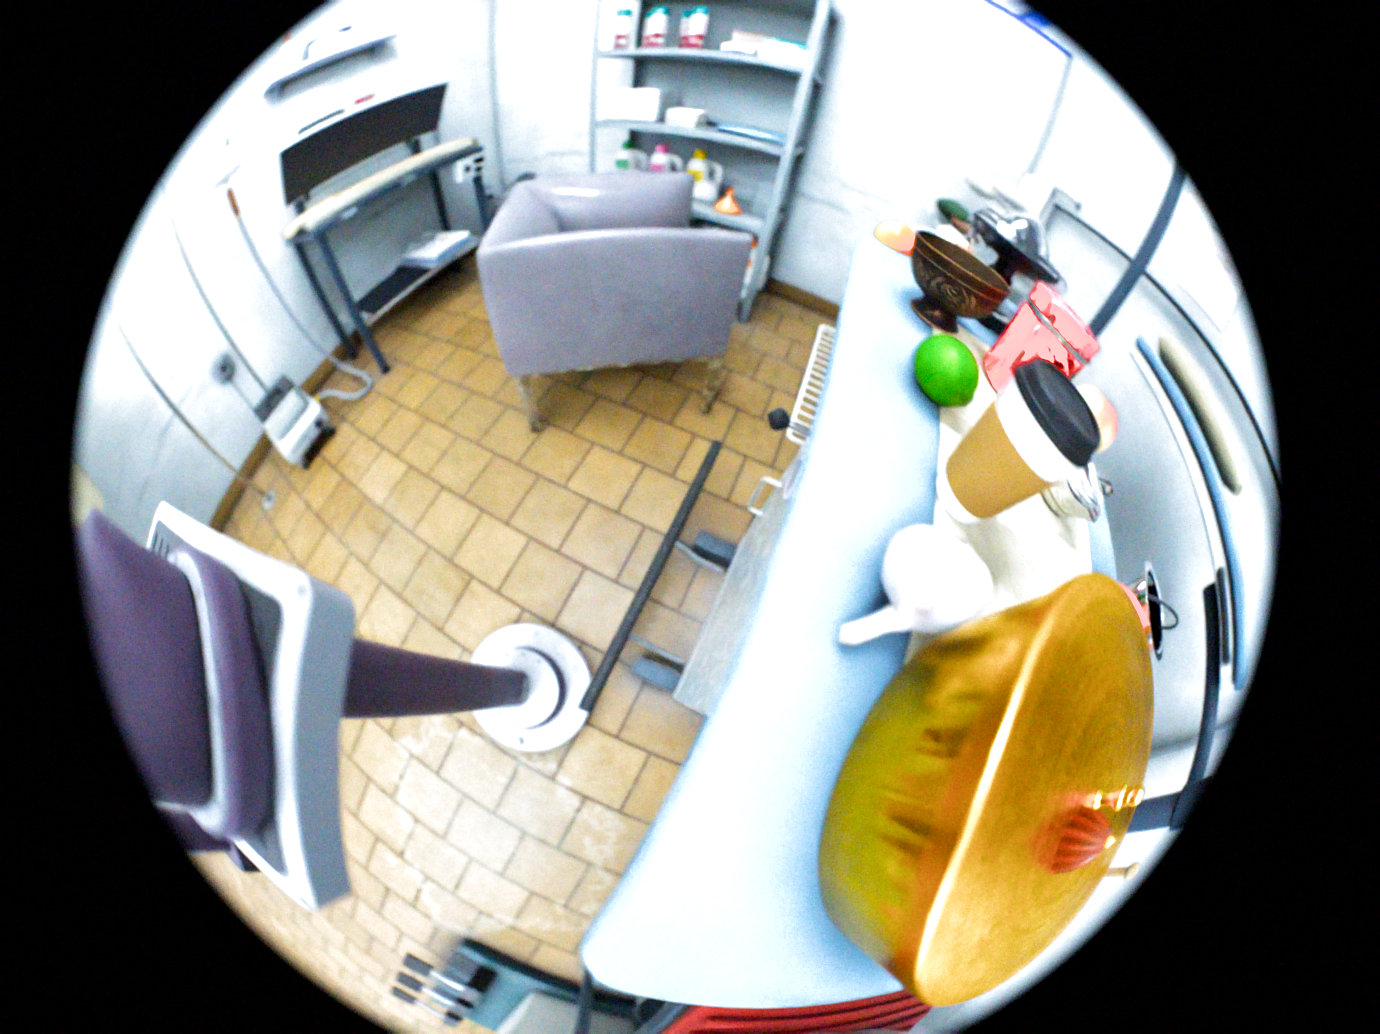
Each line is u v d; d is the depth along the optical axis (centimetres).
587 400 139.2
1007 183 74.7
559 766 81.1
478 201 134.7
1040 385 11.1
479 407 133.7
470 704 49.4
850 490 19.9
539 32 75.5
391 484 114.2
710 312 97.2
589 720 88.5
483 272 70.9
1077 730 5.8
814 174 123.6
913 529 14.8
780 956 7.4
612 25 73.0
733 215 131.9
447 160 98.9
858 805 10.0
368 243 120.0
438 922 43.2
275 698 6.2
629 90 92.4
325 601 9.1
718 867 10.5
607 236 71.9
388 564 100.7
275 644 7.0
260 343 86.9
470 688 49.9
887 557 15.1
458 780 73.7
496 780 76.1
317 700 7.6
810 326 179.2
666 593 107.9
